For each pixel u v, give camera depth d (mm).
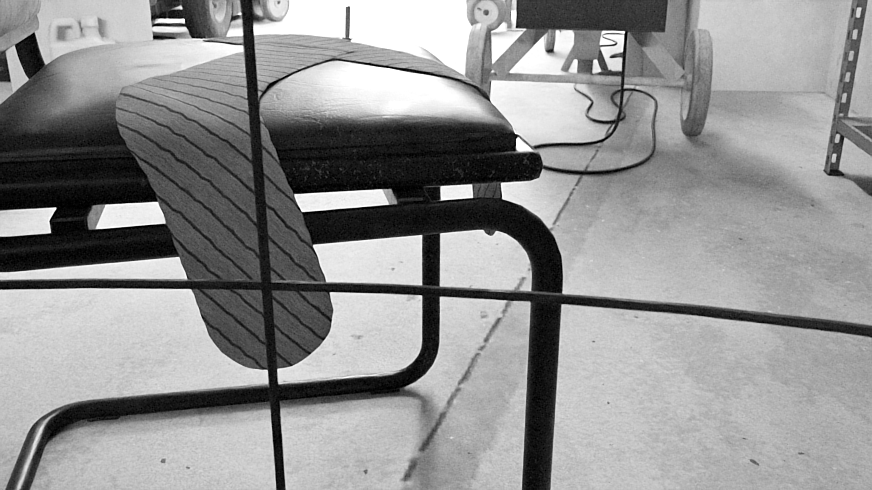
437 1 5852
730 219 1920
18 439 1138
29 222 1891
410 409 1207
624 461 1098
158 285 347
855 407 1215
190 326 1438
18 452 1112
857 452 1117
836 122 2181
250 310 651
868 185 2149
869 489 1047
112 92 695
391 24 4804
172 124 650
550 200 2037
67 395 1239
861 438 1145
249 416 1190
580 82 2589
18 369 1306
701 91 2410
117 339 1395
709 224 1891
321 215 648
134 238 624
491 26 4500
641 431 1159
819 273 1647
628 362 1330
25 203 626
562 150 2437
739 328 1436
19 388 1256
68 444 1128
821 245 1779
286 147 658
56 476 1066
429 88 735
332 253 1732
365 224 651
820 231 1853
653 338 1403
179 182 637
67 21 2729
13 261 611
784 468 1085
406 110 691
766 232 1847
